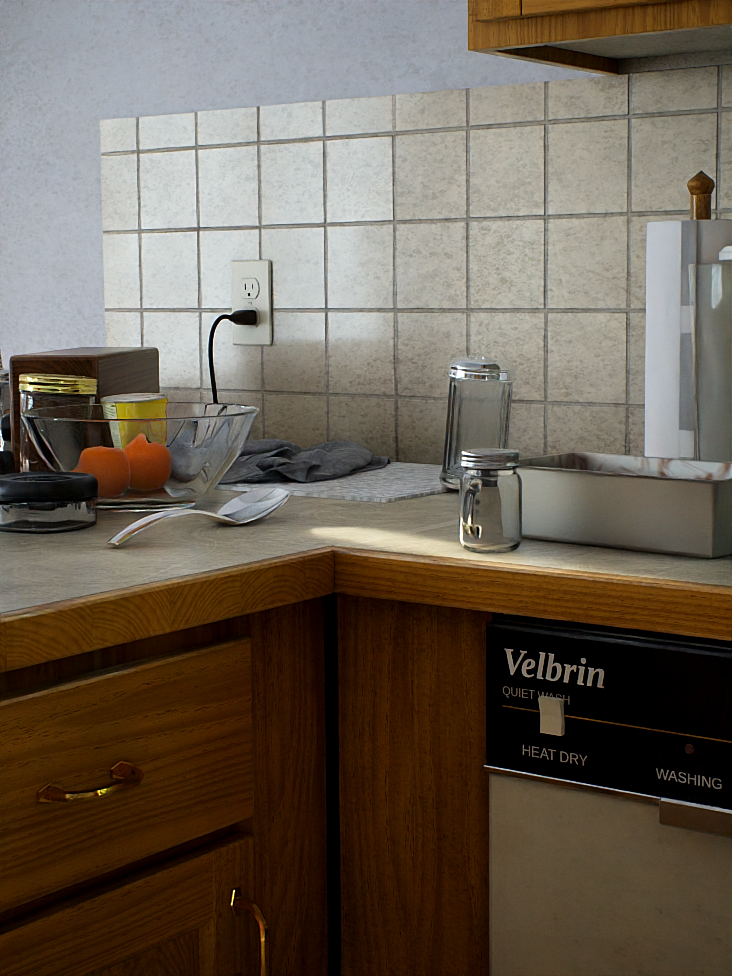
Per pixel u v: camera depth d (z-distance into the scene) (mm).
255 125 2351
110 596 1321
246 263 2377
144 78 2472
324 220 2297
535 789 1466
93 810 1353
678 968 1401
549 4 1715
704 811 1340
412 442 2248
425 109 2186
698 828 1345
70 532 1660
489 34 1782
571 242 2082
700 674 1360
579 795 1441
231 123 2375
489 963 1513
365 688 1591
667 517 1477
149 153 2469
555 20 1736
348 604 1593
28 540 1610
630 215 2032
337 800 2391
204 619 1407
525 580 1427
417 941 1584
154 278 2487
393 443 2266
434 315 2209
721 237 1797
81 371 2071
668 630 1354
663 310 1825
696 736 1366
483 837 1529
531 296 2122
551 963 1473
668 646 1375
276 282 2356
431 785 1557
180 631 1452
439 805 1554
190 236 2439
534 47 1873
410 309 2230
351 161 2262
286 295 2348
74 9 2540
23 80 2616
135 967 1414
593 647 1414
